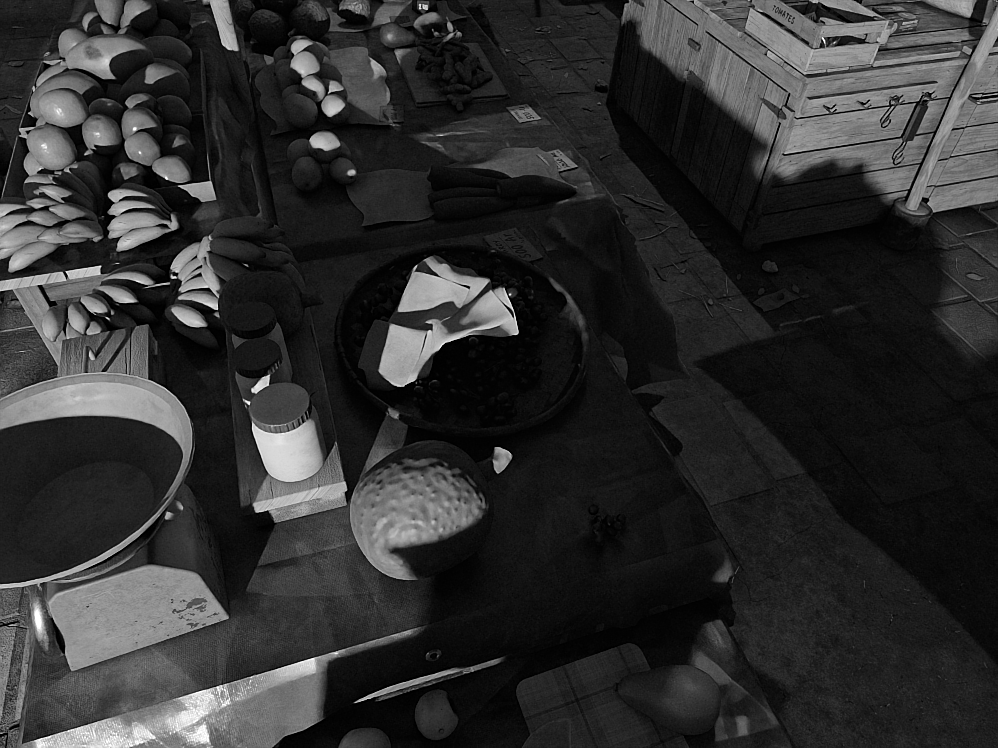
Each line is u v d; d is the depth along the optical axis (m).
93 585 0.764
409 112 2.223
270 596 0.940
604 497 1.065
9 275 1.324
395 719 0.951
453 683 0.986
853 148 2.756
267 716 0.888
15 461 0.785
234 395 1.071
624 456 1.121
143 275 1.268
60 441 0.811
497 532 1.018
